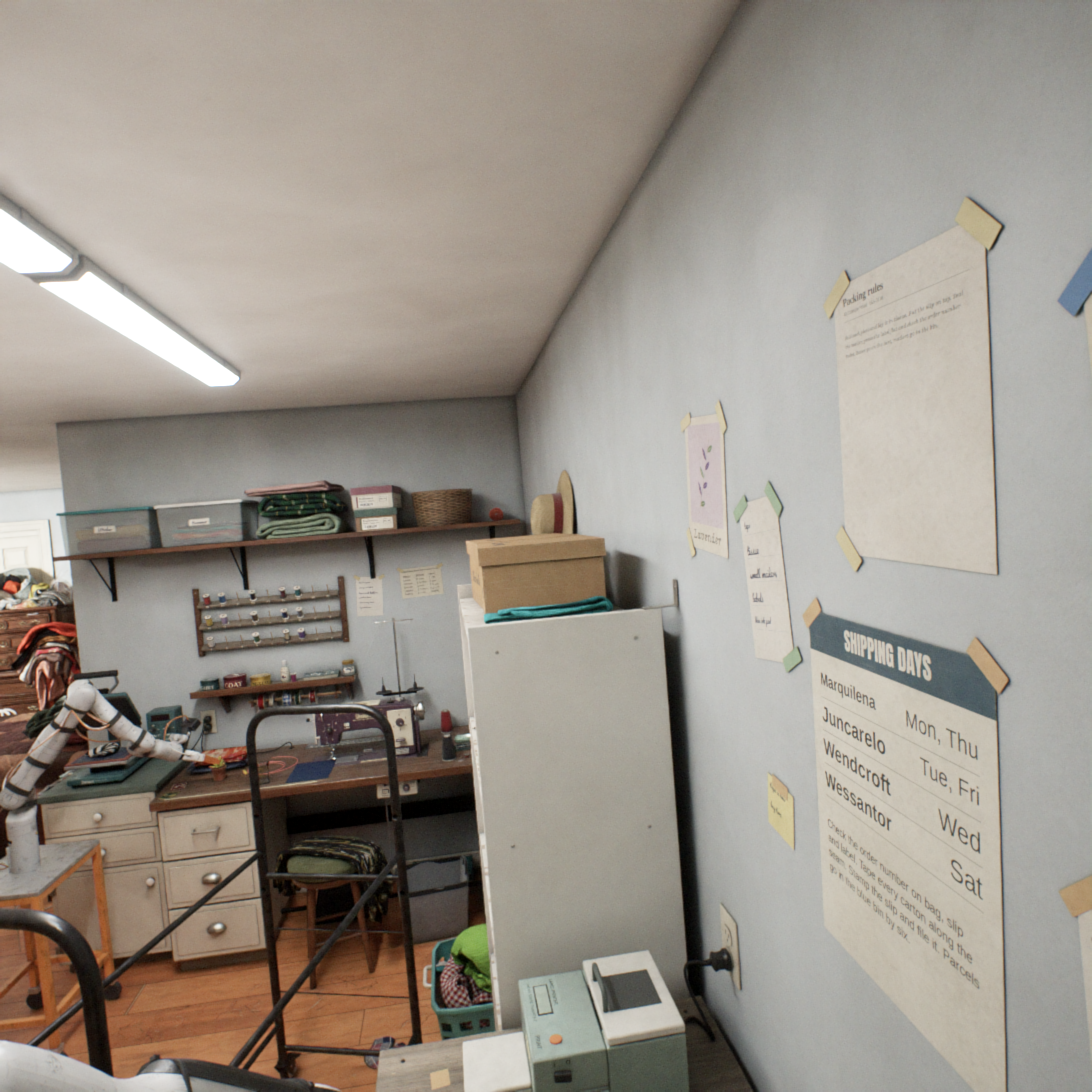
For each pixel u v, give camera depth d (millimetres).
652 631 1360
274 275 1746
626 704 1356
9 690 6417
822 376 800
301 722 3653
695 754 1348
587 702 1346
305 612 3644
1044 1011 553
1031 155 501
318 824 3608
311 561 3642
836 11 712
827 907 885
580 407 2132
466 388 3457
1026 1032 573
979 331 563
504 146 1225
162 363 2501
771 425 932
